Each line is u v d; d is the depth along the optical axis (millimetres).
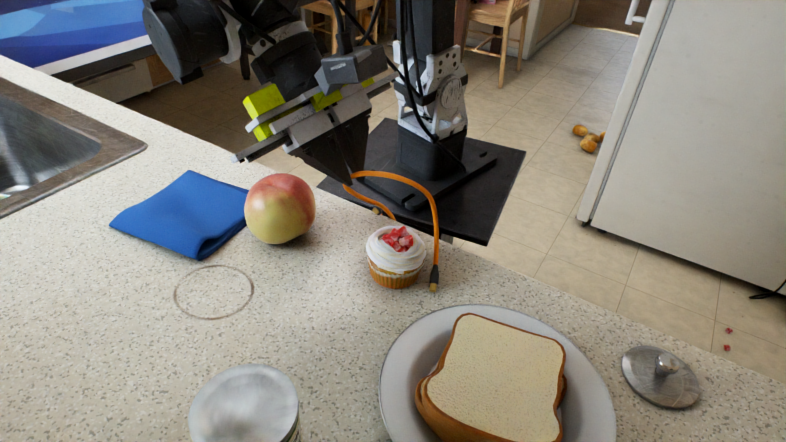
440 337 479
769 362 1633
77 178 679
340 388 449
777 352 1667
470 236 683
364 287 548
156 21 418
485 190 770
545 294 552
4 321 490
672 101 1701
